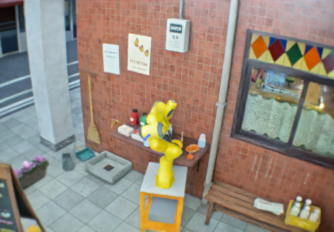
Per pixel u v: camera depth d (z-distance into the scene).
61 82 3.633
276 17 2.034
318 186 2.324
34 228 1.342
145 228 2.499
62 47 3.469
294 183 2.455
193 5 2.376
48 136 3.850
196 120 2.813
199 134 2.855
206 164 2.947
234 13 2.142
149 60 2.855
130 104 3.230
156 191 2.278
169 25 2.471
